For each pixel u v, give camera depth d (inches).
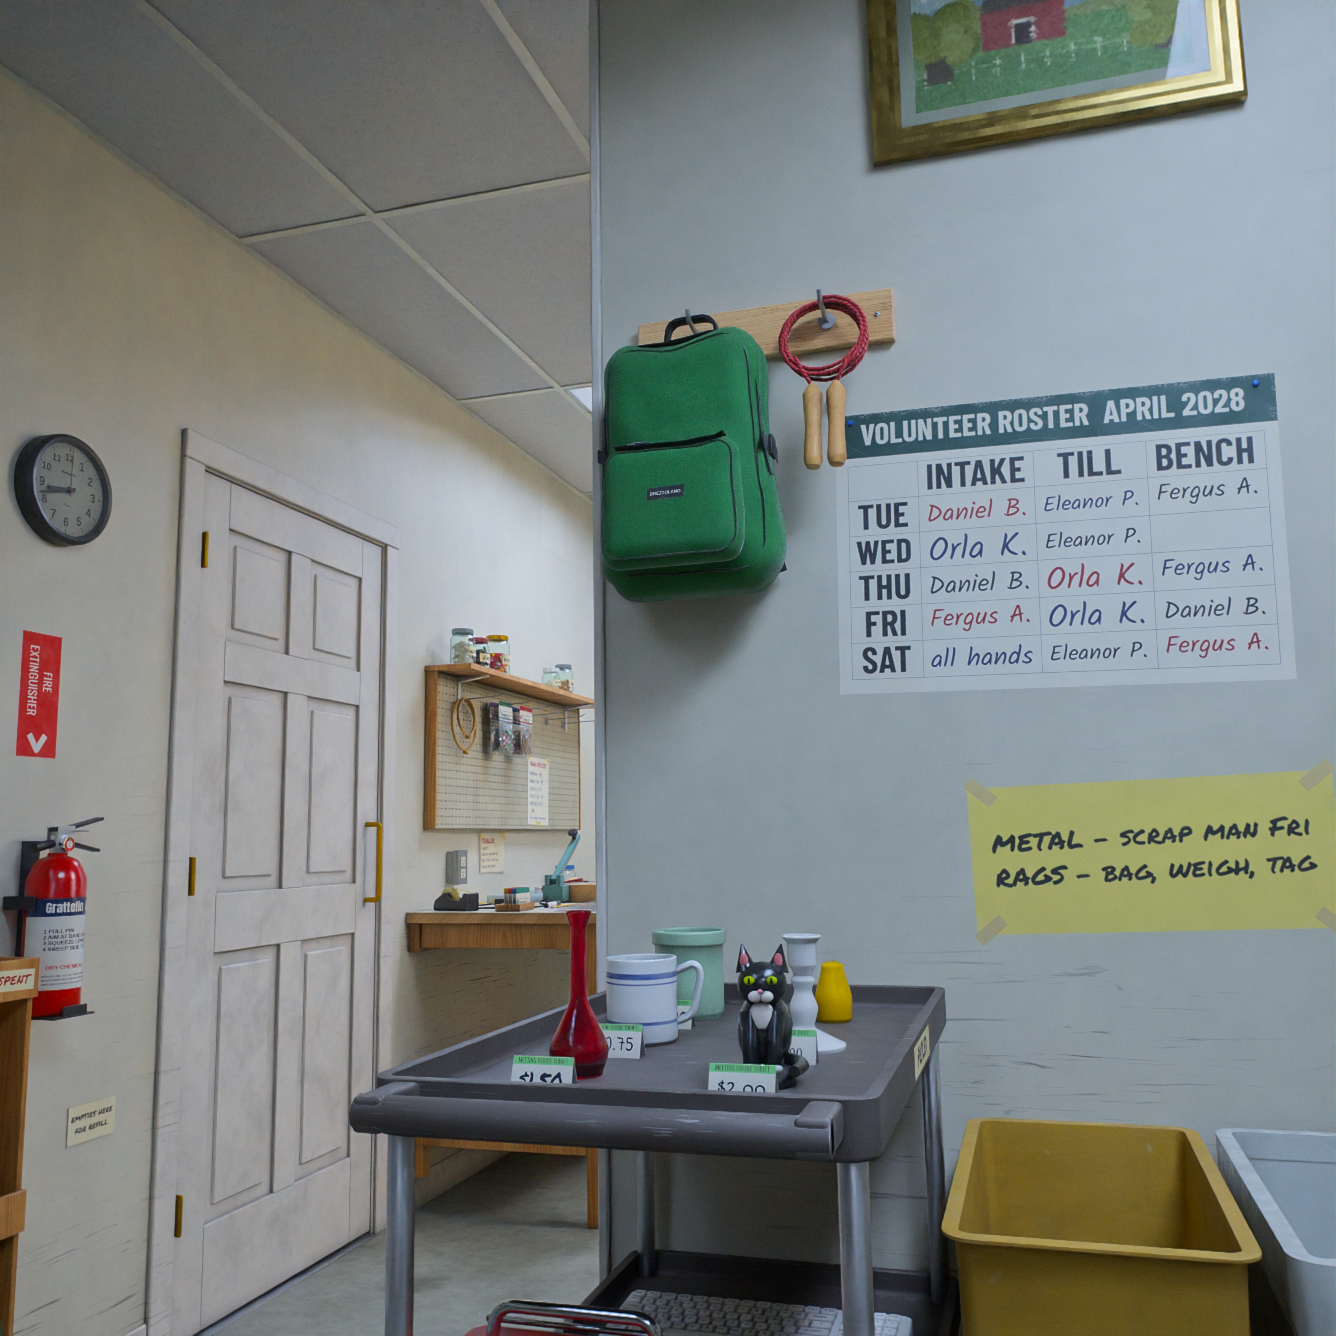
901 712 67.45
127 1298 99.97
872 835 67.02
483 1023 165.57
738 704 70.27
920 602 67.91
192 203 114.86
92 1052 97.88
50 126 99.34
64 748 96.91
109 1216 98.60
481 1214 142.28
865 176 72.31
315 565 133.68
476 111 101.15
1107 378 66.58
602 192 77.43
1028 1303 43.42
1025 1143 61.14
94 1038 98.17
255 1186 117.49
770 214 73.80
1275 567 62.75
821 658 69.19
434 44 92.58
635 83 77.78
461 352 150.93
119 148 105.62
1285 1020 59.90
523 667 185.70
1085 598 65.32
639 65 77.87
